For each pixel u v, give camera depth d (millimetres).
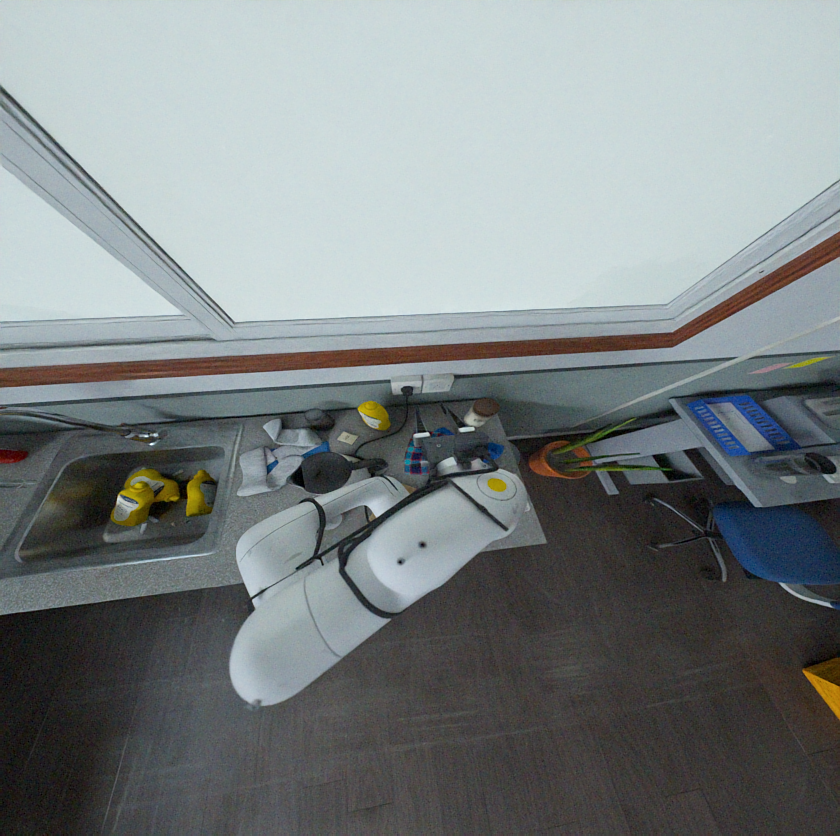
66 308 399
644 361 719
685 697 1120
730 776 1009
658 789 985
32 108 192
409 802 947
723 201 316
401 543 181
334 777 970
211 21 166
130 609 1203
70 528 683
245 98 198
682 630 1242
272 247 314
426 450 338
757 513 1138
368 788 960
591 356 653
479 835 915
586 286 435
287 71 188
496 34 182
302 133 220
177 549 601
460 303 444
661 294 476
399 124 221
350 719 1049
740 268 421
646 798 972
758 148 266
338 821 919
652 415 1482
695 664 1179
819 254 379
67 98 189
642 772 1005
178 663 1115
